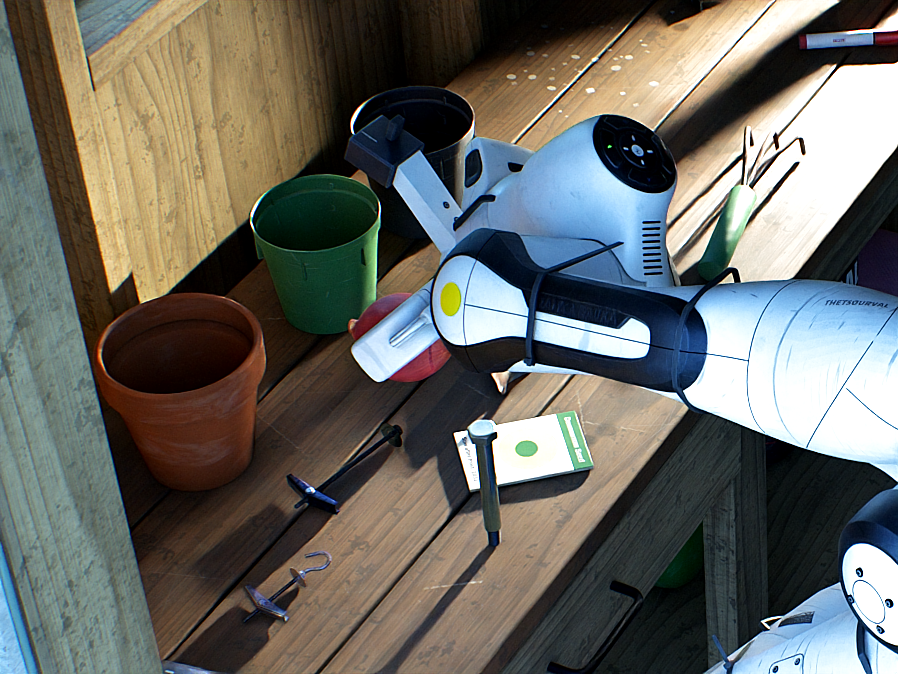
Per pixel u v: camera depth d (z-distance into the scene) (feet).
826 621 5.780
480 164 6.316
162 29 8.003
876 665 5.484
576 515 7.896
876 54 9.847
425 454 8.113
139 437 7.837
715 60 9.824
